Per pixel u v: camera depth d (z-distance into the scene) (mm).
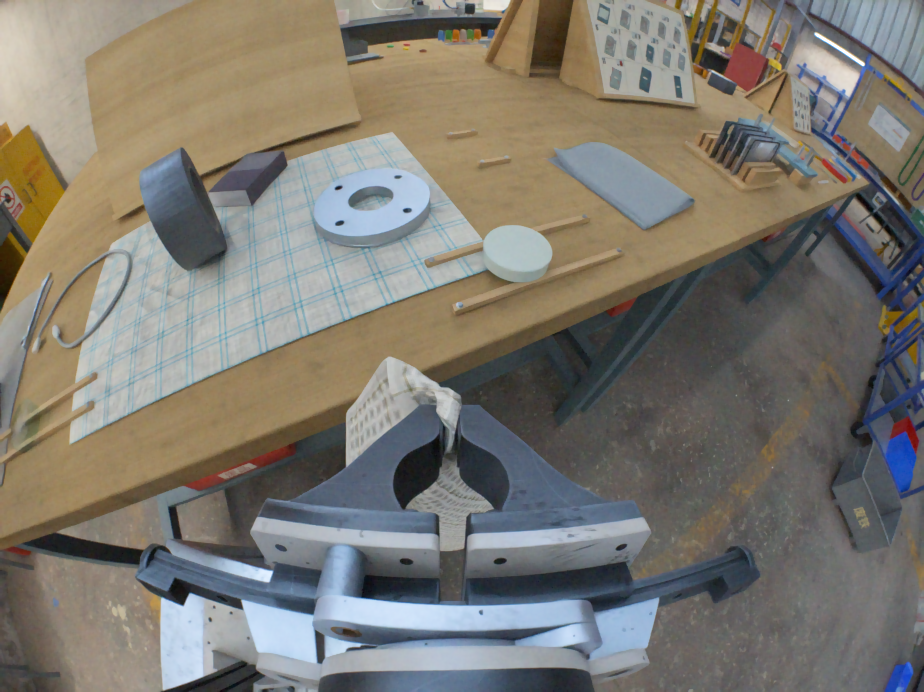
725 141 500
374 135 472
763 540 837
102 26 692
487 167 424
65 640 366
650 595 65
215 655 302
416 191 356
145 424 216
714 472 987
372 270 312
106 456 194
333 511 69
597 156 449
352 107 471
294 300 290
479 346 277
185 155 246
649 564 834
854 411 1112
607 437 1056
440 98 574
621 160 441
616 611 63
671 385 1167
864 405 1131
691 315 1358
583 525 69
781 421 1090
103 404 216
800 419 1094
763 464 994
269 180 389
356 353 267
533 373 1171
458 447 122
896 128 1054
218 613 357
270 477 926
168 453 207
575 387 891
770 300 1471
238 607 61
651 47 619
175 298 287
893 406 765
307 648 51
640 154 498
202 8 273
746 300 1422
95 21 621
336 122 463
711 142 524
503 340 285
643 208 393
